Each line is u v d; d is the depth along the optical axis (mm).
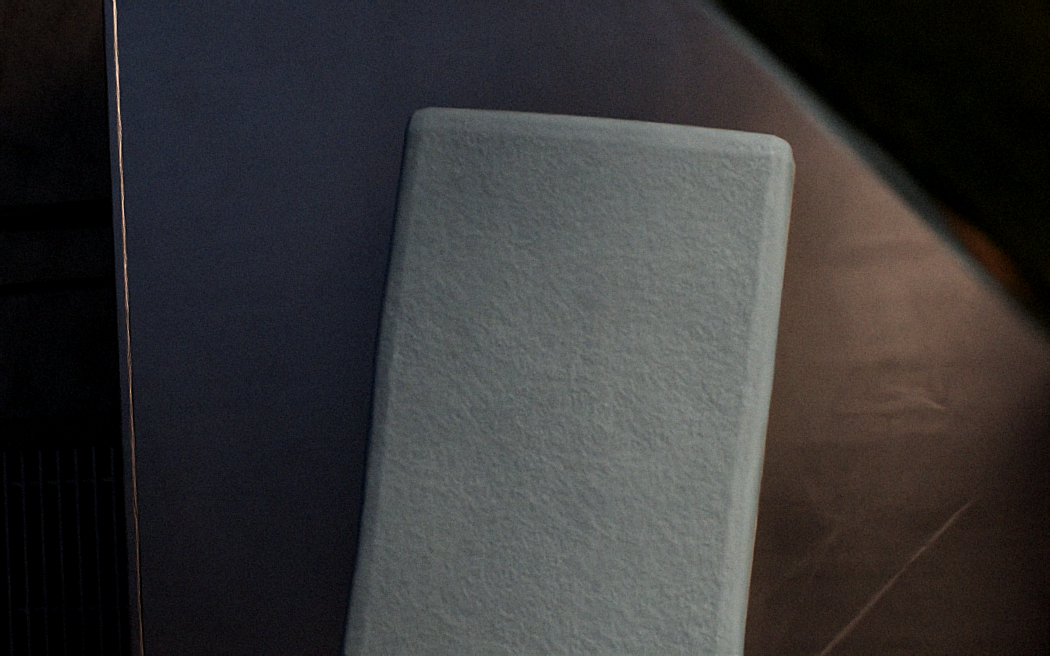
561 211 202
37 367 1253
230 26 254
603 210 201
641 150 200
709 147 198
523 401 202
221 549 250
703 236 198
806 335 229
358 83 248
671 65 236
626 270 200
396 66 246
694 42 235
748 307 196
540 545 201
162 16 257
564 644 200
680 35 236
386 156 246
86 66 1256
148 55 257
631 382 199
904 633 224
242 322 251
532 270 203
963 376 223
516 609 201
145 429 254
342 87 249
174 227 255
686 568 196
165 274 255
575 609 199
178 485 252
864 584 225
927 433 224
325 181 249
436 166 207
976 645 221
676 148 199
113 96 258
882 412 226
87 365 1242
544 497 201
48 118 1262
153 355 255
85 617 1158
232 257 252
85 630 1157
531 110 241
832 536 227
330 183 248
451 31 244
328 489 246
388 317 208
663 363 198
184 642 251
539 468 201
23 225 988
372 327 245
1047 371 221
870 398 226
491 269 204
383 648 205
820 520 227
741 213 197
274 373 249
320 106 249
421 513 205
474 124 206
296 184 250
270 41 252
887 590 225
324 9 250
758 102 232
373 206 246
